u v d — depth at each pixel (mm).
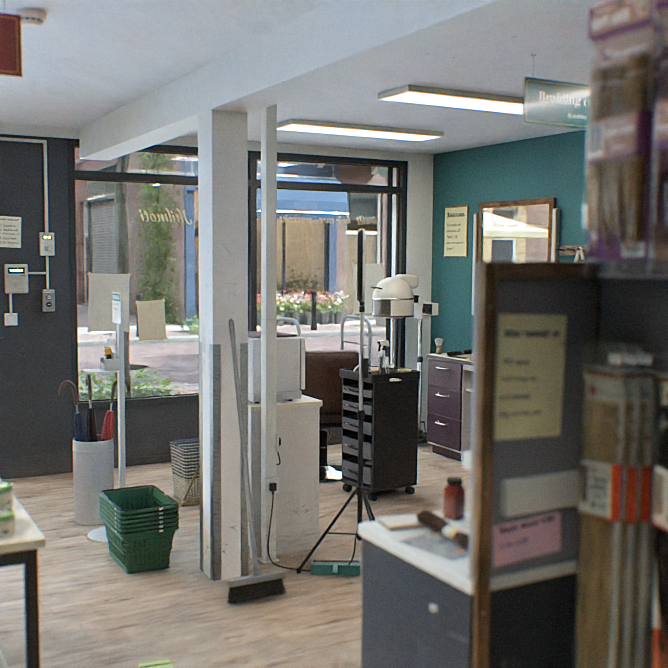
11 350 6291
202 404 4431
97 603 4094
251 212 7066
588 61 4083
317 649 3630
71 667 3457
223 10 3276
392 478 5885
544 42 3729
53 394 6452
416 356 7892
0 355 6259
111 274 6624
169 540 4544
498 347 1999
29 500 5800
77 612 3989
